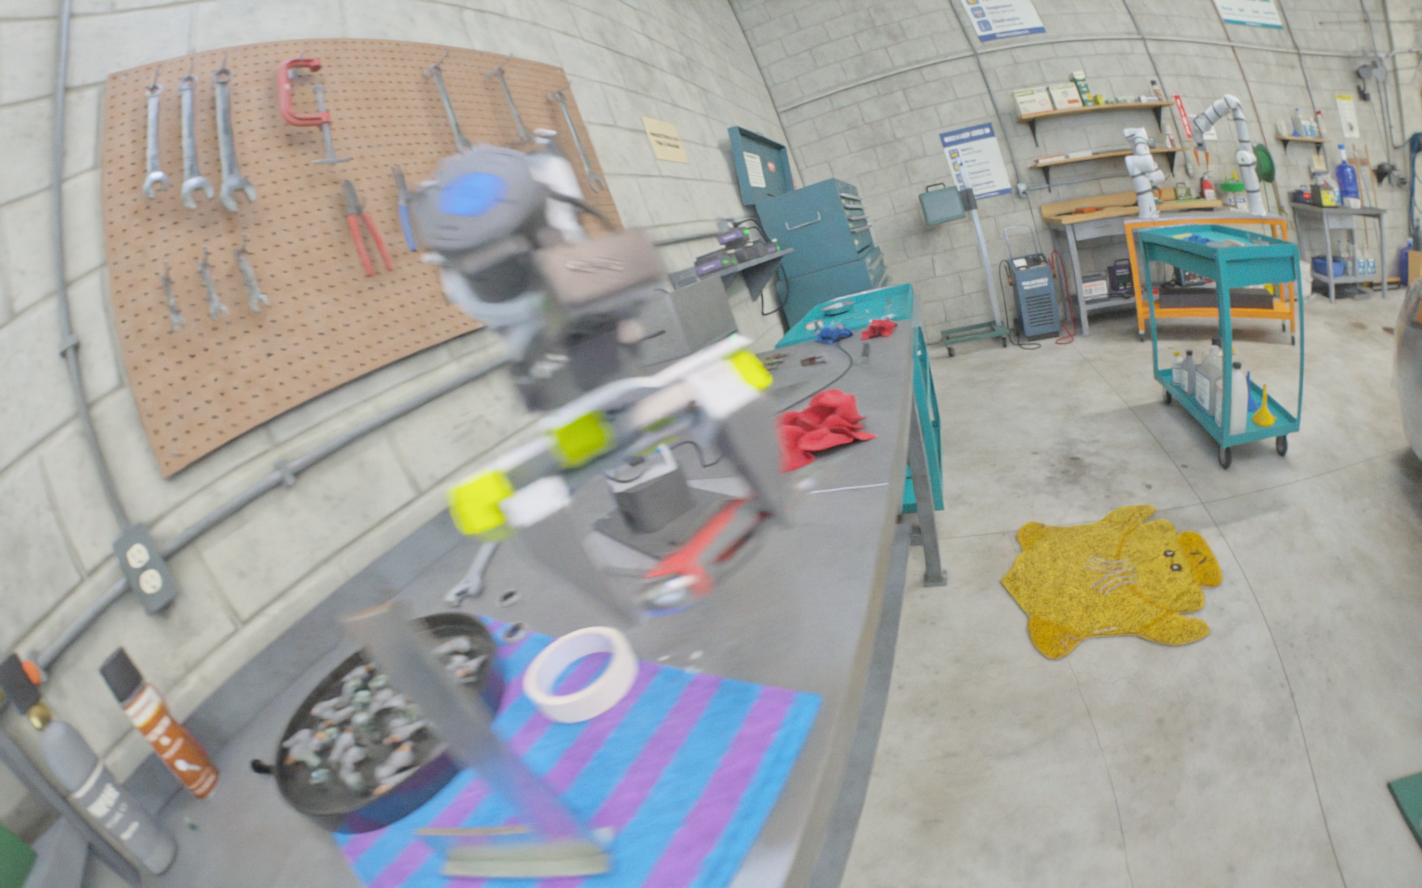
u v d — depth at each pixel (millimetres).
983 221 3386
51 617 203
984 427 2363
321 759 338
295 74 559
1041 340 3201
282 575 587
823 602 401
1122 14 1840
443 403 900
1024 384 2639
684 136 2004
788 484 277
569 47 1344
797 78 3428
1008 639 1186
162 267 409
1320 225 1320
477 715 187
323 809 276
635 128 1649
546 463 237
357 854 248
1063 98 2440
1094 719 834
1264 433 1048
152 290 398
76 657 228
